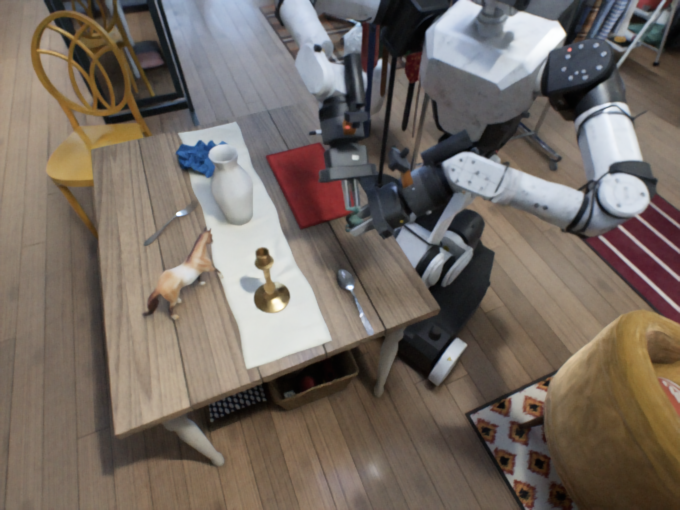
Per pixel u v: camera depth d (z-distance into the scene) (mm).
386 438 1521
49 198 2253
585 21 1694
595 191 704
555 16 856
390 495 1409
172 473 1439
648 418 845
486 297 1906
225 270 1076
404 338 1576
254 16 3693
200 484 1420
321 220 1187
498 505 1396
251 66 3154
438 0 937
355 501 1396
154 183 1276
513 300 1898
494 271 1998
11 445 1486
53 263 1985
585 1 806
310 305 1015
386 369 1373
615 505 982
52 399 1589
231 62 3186
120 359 923
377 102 2423
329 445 1503
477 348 1748
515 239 2126
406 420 1562
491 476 1450
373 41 1570
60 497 1389
